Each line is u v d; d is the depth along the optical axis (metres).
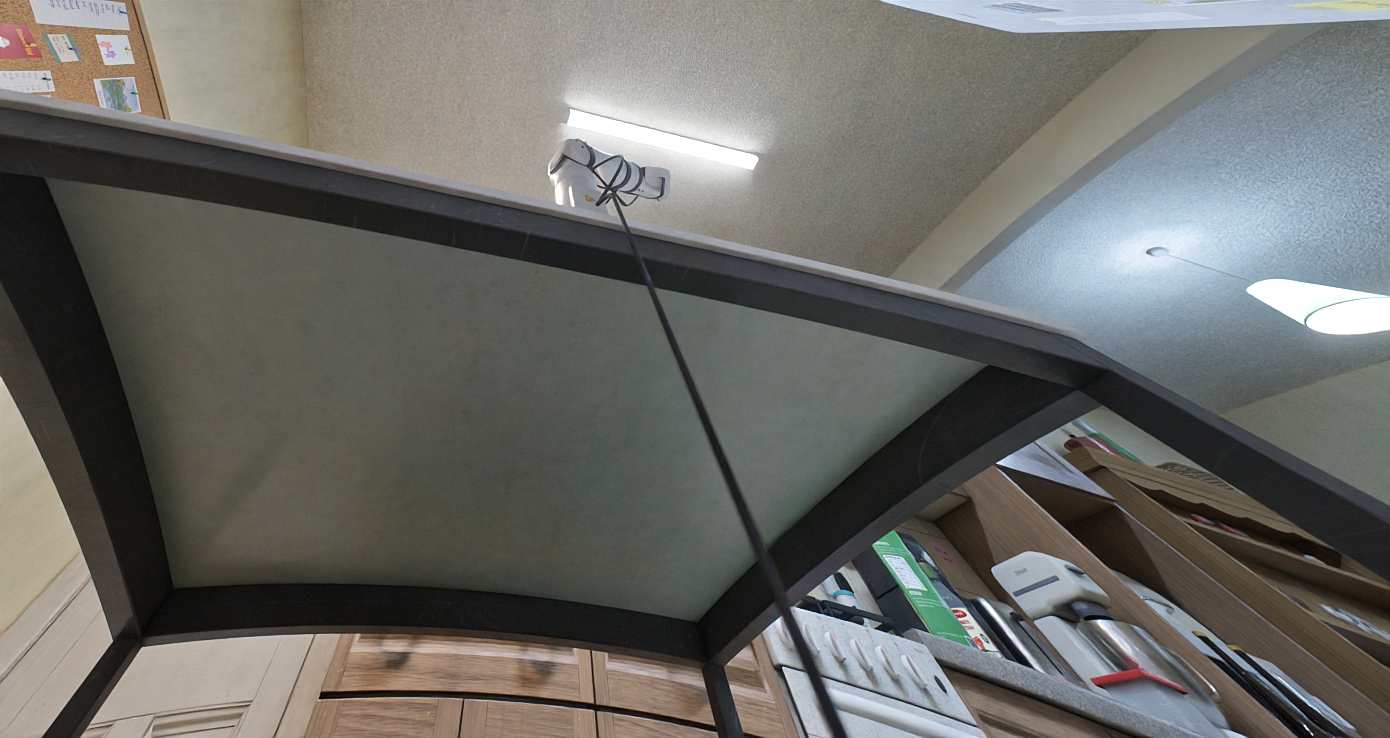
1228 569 2.197
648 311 0.472
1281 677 1.563
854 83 2.102
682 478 0.651
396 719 0.794
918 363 0.509
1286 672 1.596
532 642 0.829
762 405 0.558
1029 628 1.443
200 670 1.085
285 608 0.775
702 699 0.916
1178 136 2.250
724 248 0.426
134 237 0.414
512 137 2.248
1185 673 1.371
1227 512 2.470
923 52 2.029
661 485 0.662
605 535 0.742
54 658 1.086
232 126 1.658
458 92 2.120
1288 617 2.106
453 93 2.122
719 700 0.825
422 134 2.238
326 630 0.777
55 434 0.482
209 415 0.558
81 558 1.196
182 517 0.674
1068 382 0.442
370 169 0.380
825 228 2.559
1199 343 2.933
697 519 0.710
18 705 1.041
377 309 0.469
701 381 0.535
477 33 1.973
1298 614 2.092
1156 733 1.181
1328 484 0.362
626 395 0.551
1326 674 1.555
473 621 0.808
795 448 0.605
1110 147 2.019
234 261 0.432
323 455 0.613
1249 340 2.898
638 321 0.481
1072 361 0.427
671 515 0.706
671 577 0.814
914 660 1.086
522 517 0.712
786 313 0.407
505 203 0.397
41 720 1.028
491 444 0.607
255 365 0.513
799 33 1.978
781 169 2.351
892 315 0.406
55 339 0.430
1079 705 1.158
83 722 0.683
